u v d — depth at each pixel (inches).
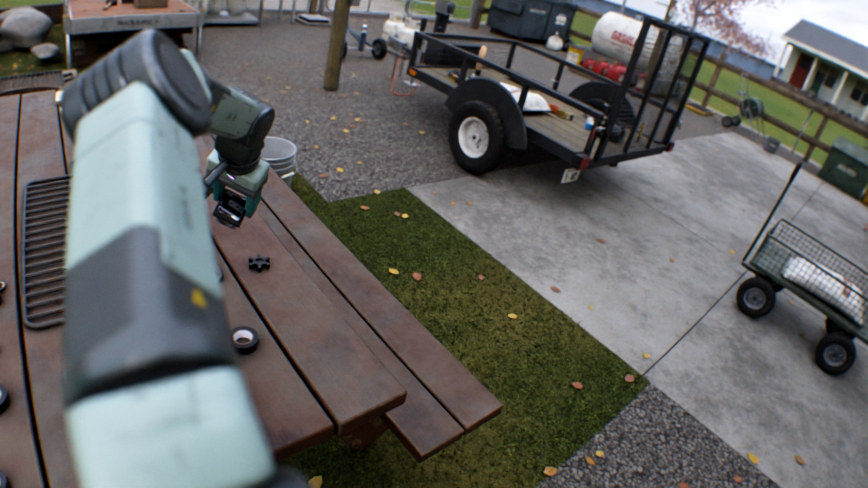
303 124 143.10
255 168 29.92
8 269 31.73
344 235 98.94
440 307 86.62
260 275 39.17
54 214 38.35
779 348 96.94
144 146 10.78
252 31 237.98
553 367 79.44
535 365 79.06
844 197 243.26
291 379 31.24
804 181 242.81
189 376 7.96
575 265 108.25
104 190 10.19
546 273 103.00
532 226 119.25
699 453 68.28
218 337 9.33
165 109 12.59
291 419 28.63
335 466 56.16
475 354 78.51
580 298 97.85
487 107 127.11
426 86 205.28
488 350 79.91
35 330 28.14
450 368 51.65
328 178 117.75
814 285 93.11
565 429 68.62
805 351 97.95
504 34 391.09
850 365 87.33
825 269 99.78
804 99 282.78
